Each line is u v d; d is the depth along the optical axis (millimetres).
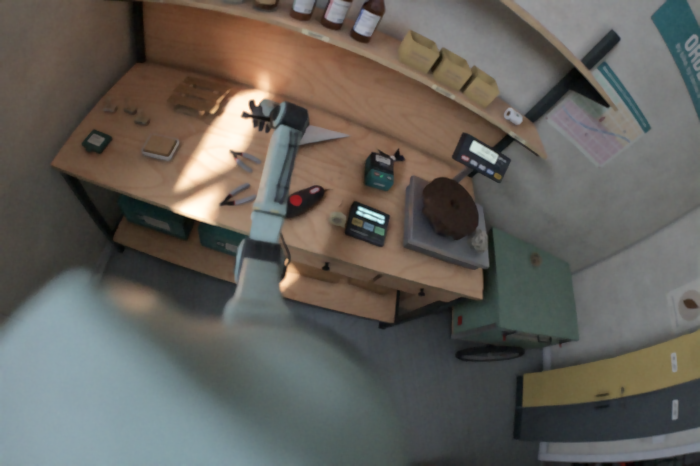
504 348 1580
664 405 794
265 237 585
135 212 1250
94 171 740
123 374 56
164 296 1453
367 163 1153
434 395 1792
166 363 65
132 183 787
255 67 1065
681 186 1051
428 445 1612
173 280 1512
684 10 321
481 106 875
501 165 1009
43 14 350
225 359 89
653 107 774
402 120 1230
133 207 1197
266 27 899
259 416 71
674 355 869
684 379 734
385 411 106
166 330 80
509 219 1780
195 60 1028
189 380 66
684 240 1206
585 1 567
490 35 830
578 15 627
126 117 864
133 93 916
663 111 757
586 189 1374
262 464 60
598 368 1396
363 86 1106
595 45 680
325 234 979
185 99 957
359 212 1027
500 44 849
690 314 1024
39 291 754
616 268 1834
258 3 652
